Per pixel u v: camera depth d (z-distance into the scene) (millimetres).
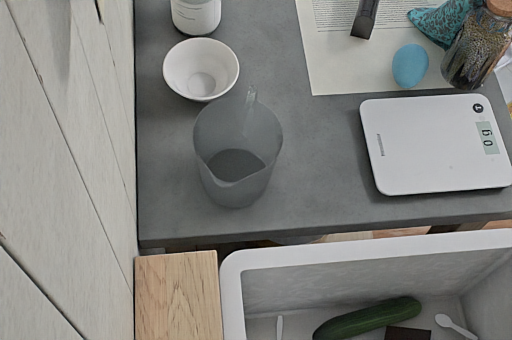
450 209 908
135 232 850
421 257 839
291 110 975
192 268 788
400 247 830
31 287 312
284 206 894
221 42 969
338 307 1017
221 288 788
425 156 929
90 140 523
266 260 810
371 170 932
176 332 748
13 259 294
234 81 933
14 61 308
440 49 1054
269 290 897
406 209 904
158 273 782
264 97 984
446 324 1006
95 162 542
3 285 268
